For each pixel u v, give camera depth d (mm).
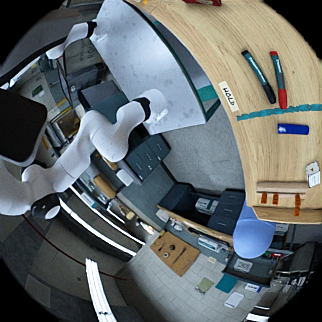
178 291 974
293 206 204
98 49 397
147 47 299
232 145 1153
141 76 449
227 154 1292
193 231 1872
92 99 1402
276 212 279
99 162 1790
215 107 511
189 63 622
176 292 966
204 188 2225
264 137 218
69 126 7940
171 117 544
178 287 1053
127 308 590
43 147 2271
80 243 1971
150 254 2018
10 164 739
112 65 476
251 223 623
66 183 275
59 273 539
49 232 1180
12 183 66
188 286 1004
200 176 2035
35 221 795
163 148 1860
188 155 1858
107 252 2594
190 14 85
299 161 142
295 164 159
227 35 97
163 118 586
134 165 1547
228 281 702
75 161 284
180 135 1655
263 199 273
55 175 240
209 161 1613
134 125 429
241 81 171
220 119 1049
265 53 71
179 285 1086
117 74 520
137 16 160
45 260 501
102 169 1820
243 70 146
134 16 161
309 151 98
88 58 770
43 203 155
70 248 1434
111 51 384
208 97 841
